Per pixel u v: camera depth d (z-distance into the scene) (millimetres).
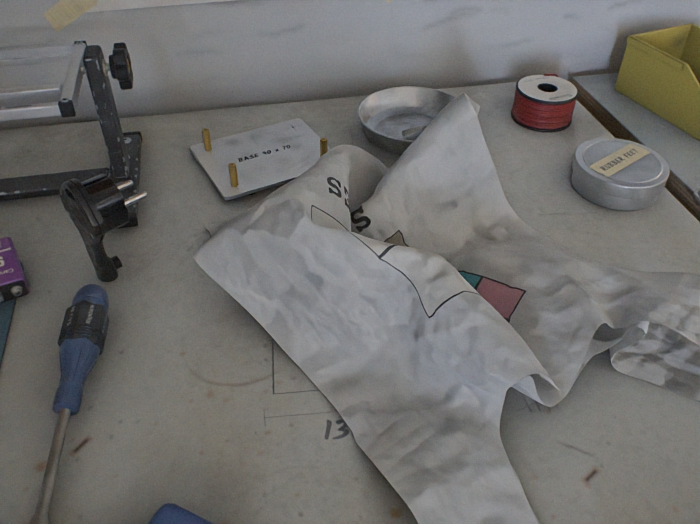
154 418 369
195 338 415
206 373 394
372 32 652
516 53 704
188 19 603
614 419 373
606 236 502
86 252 477
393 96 640
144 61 619
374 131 573
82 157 574
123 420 367
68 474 341
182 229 499
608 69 744
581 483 342
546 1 672
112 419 367
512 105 662
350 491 337
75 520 321
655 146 606
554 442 361
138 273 461
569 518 327
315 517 326
